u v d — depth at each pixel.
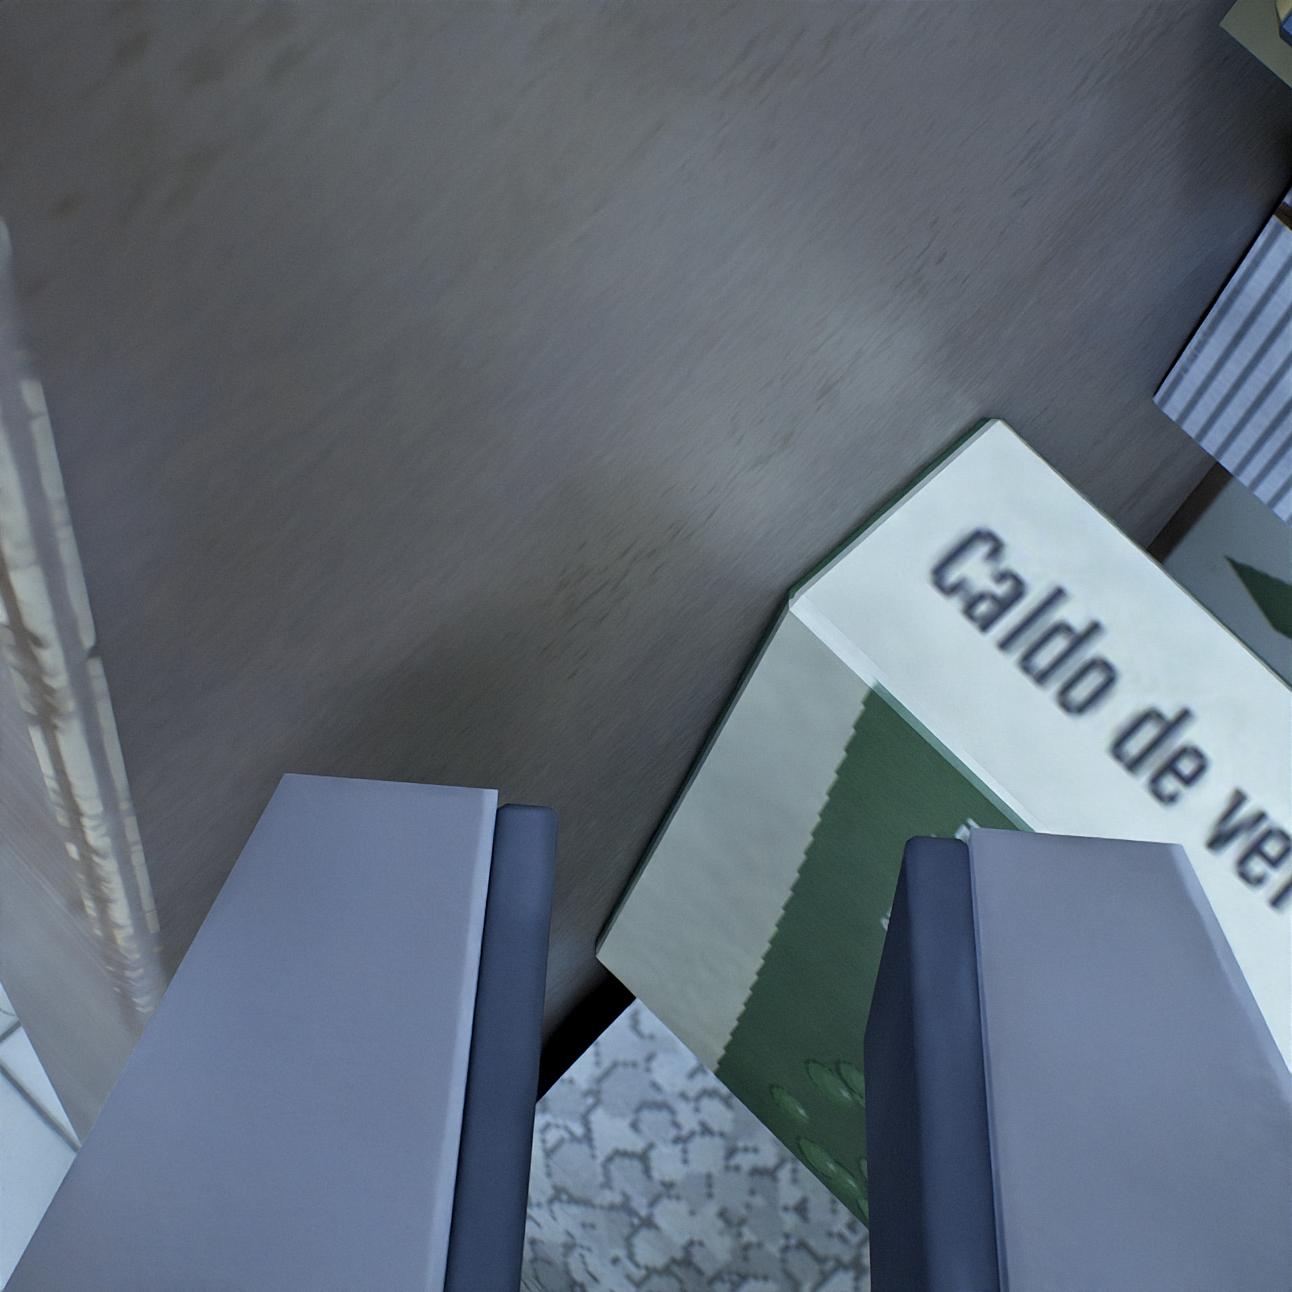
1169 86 0.139
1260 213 0.210
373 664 0.104
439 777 0.131
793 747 0.185
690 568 0.140
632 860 0.220
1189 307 0.222
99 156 0.055
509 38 0.066
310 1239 0.069
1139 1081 0.076
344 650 0.099
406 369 0.080
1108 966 0.079
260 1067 0.074
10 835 0.110
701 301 0.100
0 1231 1.452
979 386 0.168
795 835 0.196
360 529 0.089
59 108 0.052
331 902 0.079
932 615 0.172
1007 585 0.174
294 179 0.063
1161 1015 0.078
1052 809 0.168
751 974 0.222
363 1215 0.070
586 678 0.141
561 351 0.091
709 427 0.118
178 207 0.059
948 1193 0.073
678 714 0.177
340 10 0.058
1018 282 0.150
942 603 0.173
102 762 0.088
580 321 0.090
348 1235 0.069
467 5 0.063
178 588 0.079
